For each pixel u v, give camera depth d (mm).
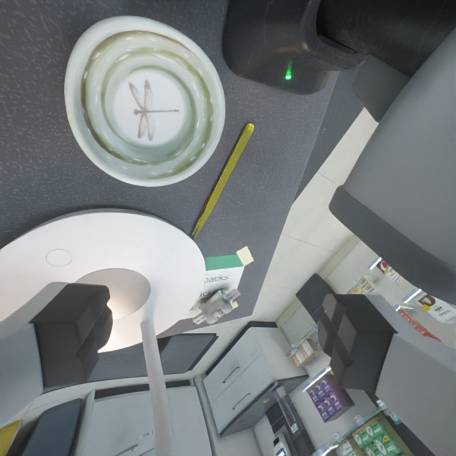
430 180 69
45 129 158
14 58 140
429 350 52
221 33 162
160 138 179
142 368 2259
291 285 2374
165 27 132
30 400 57
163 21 149
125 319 265
